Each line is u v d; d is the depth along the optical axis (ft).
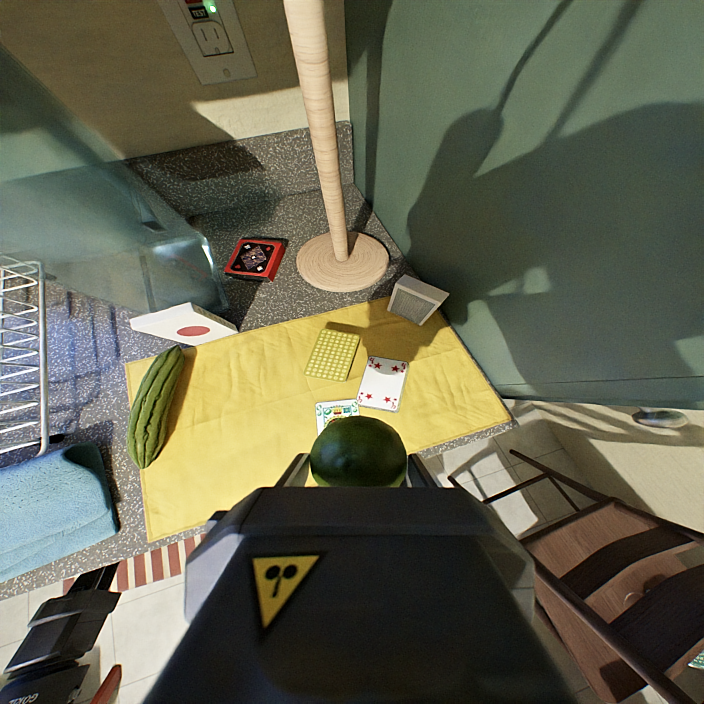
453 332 1.089
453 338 1.076
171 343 1.069
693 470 2.131
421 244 1.040
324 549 0.231
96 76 0.798
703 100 0.281
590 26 0.334
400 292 0.885
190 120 0.976
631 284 0.423
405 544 0.238
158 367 0.916
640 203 0.367
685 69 0.282
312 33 0.420
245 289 1.169
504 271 0.677
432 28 0.549
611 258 0.432
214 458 0.902
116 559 0.796
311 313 1.123
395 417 0.955
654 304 0.406
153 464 0.895
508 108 0.477
